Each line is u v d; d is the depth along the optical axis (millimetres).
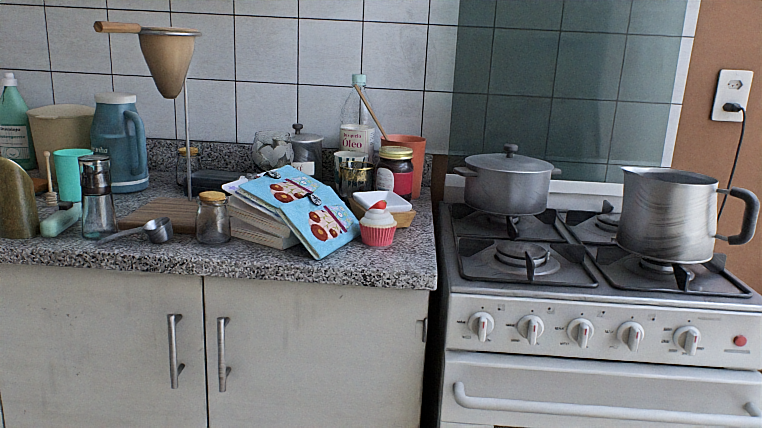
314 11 1439
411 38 1445
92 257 996
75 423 1130
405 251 1067
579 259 1113
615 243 1226
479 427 1028
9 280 1056
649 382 989
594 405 1006
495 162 1268
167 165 1547
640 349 1002
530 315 992
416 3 1423
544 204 1290
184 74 1103
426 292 1022
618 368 1000
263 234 1061
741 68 1432
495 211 1261
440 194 1553
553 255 1158
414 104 1487
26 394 1118
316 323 1048
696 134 1479
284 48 1466
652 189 1031
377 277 979
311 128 1516
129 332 1072
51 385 1110
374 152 1513
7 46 1500
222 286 1038
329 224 1071
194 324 1061
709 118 1467
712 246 1044
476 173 1267
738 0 1392
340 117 1505
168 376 1092
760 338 986
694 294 1007
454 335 1012
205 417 1112
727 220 1533
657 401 998
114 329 1072
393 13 1431
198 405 1106
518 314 996
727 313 978
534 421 1020
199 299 1047
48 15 1474
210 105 1513
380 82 1476
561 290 997
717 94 1442
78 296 1058
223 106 1512
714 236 1042
